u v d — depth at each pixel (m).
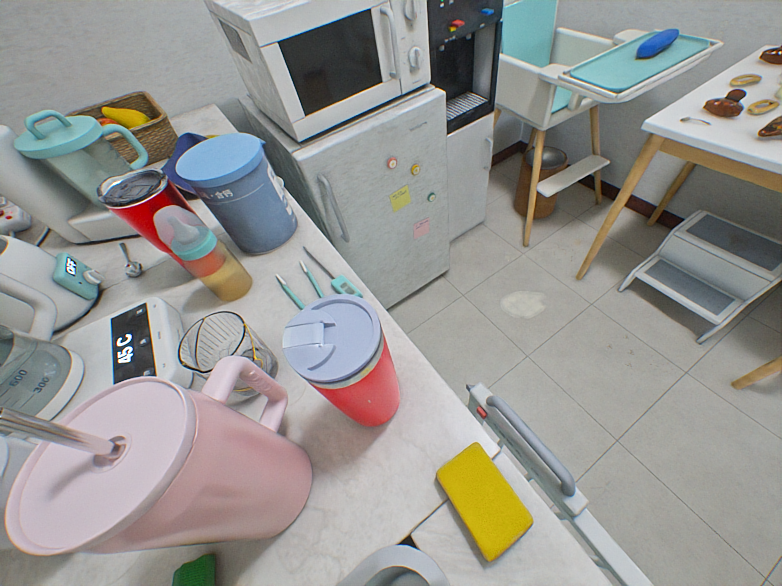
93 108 0.902
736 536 0.961
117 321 0.495
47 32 0.822
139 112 0.922
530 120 1.364
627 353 1.294
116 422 0.220
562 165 1.547
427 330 1.454
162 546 0.229
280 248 0.625
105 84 0.919
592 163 1.558
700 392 1.185
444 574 0.324
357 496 0.370
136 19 0.881
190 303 0.568
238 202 0.526
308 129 0.823
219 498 0.238
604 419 1.164
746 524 0.974
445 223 1.331
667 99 1.385
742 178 0.878
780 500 0.999
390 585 0.437
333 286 0.541
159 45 0.929
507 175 2.035
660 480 1.047
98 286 0.618
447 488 0.341
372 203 1.039
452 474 0.347
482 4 1.020
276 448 0.315
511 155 2.147
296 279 0.573
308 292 0.553
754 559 0.933
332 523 0.358
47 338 0.451
